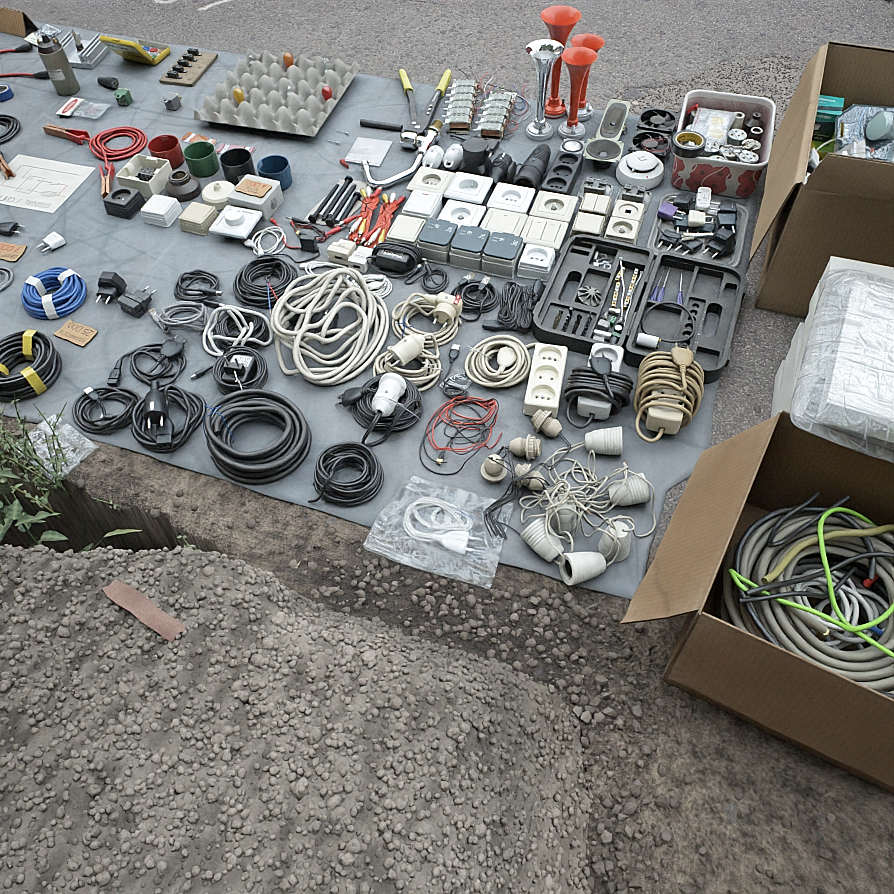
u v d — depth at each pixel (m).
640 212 1.530
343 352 1.375
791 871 0.887
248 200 1.568
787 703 0.866
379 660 0.820
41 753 0.727
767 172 1.483
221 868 0.684
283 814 0.713
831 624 0.953
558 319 1.368
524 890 0.782
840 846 0.902
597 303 1.399
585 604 1.088
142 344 1.403
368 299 1.402
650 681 1.018
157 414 1.221
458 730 0.777
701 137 1.539
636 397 1.245
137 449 1.265
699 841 0.908
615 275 1.454
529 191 1.574
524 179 1.604
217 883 0.678
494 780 0.796
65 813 0.692
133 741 0.740
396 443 1.253
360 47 2.004
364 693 0.793
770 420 1.006
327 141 1.758
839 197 1.192
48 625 0.821
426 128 1.714
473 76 1.904
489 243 1.463
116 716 0.759
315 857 0.688
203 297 1.450
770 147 1.544
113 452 1.269
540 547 1.099
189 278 1.504
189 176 1.633
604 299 1.396
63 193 1.675
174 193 1.630
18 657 0.794
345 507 1.186
